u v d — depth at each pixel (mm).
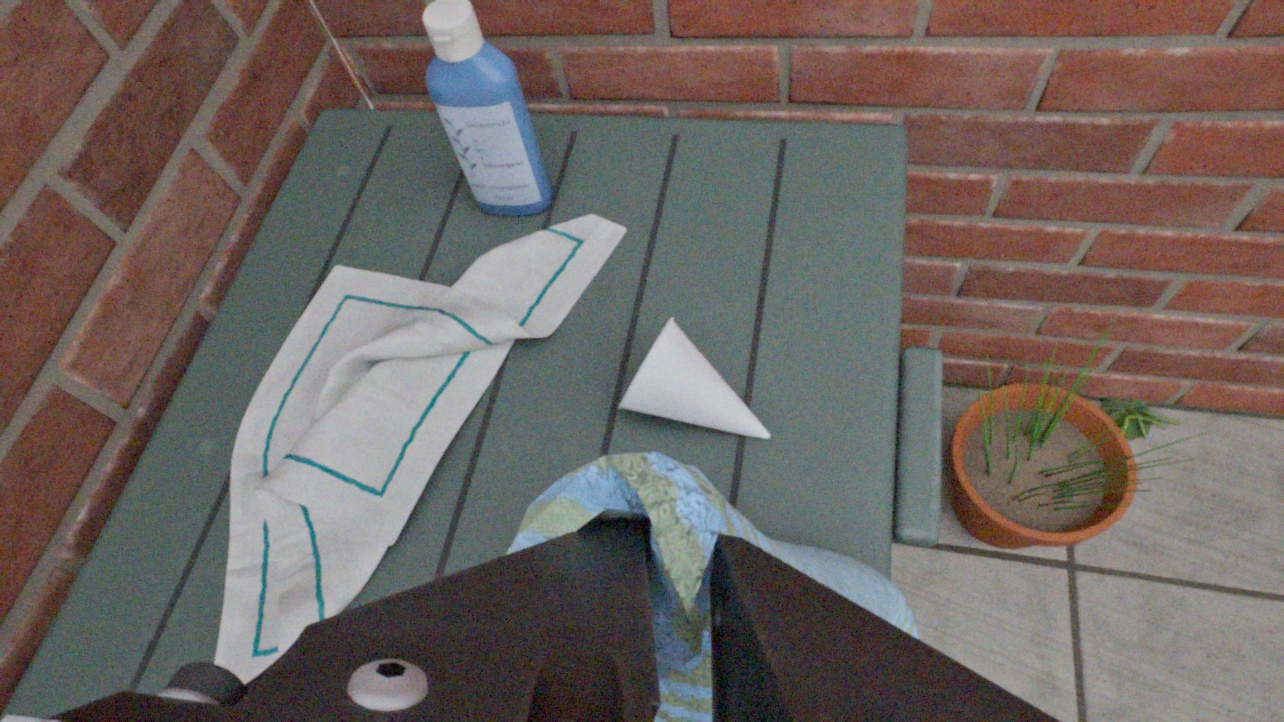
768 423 499
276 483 506
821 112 736
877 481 470
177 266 615
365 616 69
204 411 573
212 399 577
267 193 708
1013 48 637
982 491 918
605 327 554
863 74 685
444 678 61
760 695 75
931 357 509
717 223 584
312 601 470
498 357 553
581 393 531
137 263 578
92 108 534
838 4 629
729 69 711
